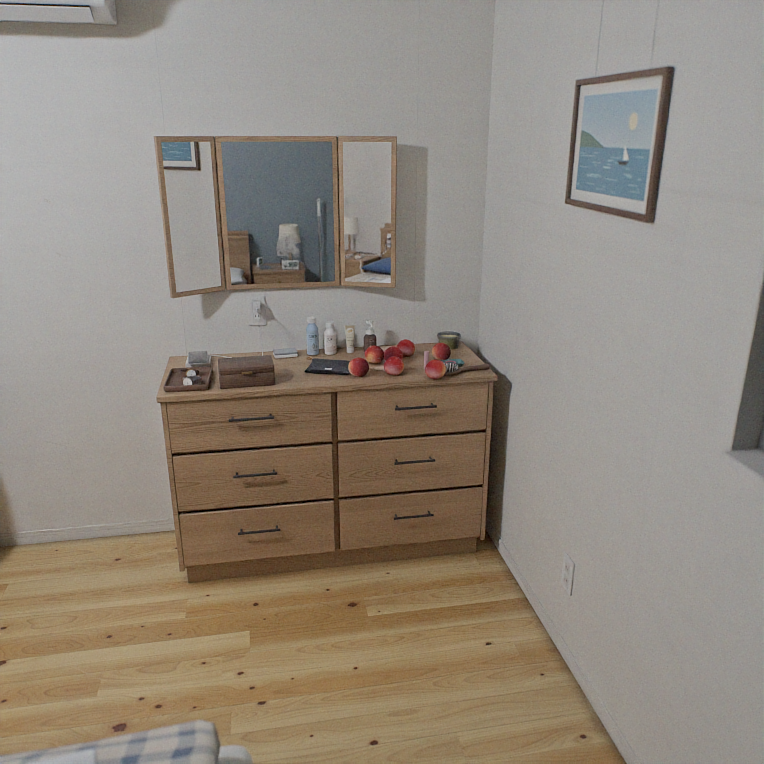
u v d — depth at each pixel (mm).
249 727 2007
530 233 2341
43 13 2146
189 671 2214
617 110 1731
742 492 1376
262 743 1955
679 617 1616
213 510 2536
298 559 2701
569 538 2184
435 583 2647
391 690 2141
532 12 2217
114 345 2691
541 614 2436
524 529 2565
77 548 2863
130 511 2934
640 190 1651
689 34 1451
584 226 1959
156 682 2170
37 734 1982
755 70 1271
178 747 1253
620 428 1830
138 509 2938
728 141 1354
